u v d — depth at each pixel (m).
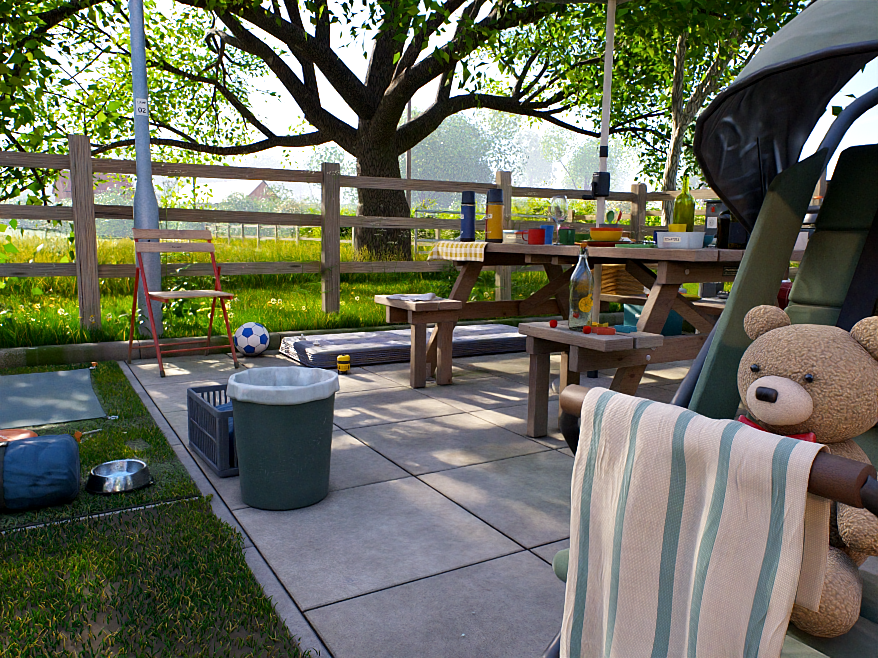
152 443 2.496
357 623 1.383
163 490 2.055
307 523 1.856
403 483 2.164
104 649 1.285
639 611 0.543
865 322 0.555
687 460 0.498
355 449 2.499
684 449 0.496
